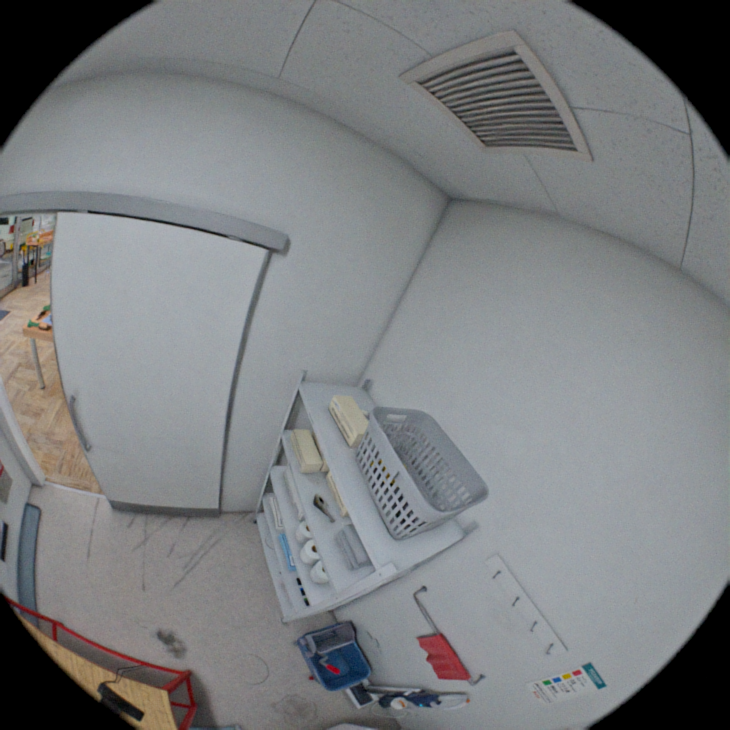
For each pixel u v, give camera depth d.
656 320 0.348
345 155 0.746
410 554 0.604
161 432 1.024
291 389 1.294
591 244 0.507
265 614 1.120
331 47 0.239
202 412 1.079
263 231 0.764
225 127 0.512
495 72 0.188
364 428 0.935
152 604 0.751
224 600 1.077
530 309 0.697
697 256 0.164
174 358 0.878
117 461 0.964
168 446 1.087
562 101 0.162
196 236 0.677
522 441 0.669
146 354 0.804
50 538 0.499
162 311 0.757
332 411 1.039
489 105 0.298
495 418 0.763
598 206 0.384
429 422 0.926
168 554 1.135
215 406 1.096
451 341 0.963
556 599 0.400
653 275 0.343
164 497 1.272
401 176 0.874
